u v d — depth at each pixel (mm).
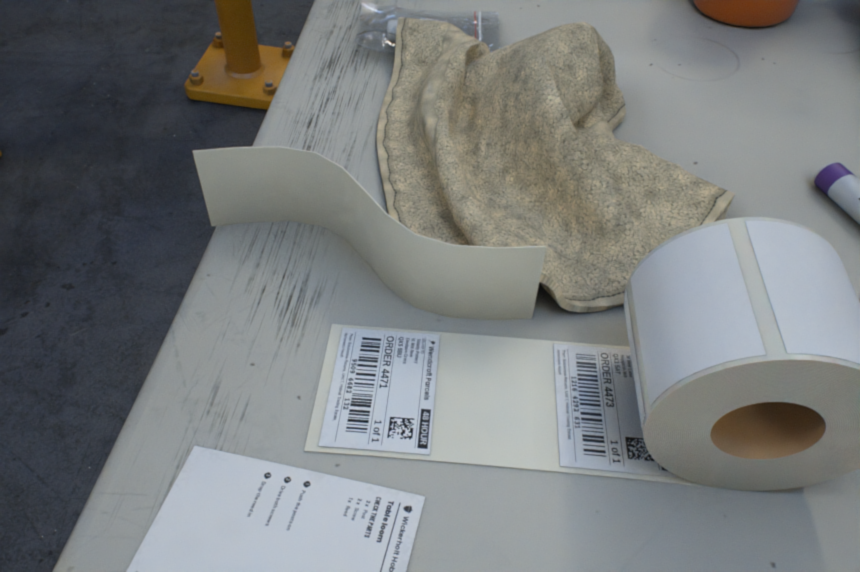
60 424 1212
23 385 1261
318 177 417
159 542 311
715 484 334
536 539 317
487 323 396
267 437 346
